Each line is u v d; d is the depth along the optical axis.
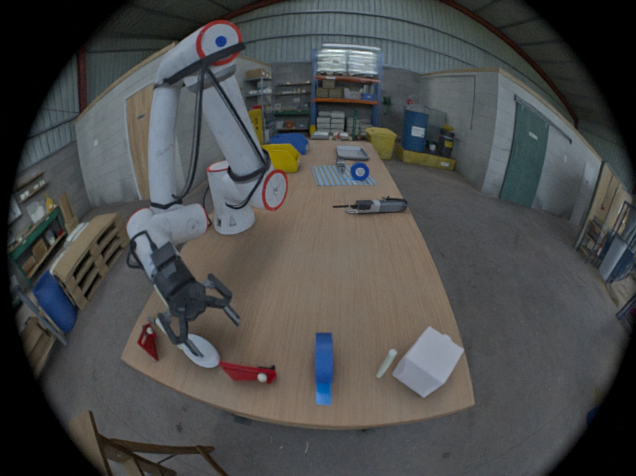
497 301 1.477
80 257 1.114
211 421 0.807
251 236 0.678
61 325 0.709
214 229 0.708
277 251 0.624
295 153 1.218
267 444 0.759
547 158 2.508
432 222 2.429
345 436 0.822
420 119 3.768
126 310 1.277
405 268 0.578
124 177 2.720
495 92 2.172
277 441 0.782
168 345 0.363
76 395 0.420
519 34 2.051
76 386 0.479
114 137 2.168
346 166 1.218
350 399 0.318
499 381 0.922
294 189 0.956
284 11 4.065
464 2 2.285
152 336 0.361
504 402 0.779
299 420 0.285
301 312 0.466
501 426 0.641
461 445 0.646
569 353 0.800
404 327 0.435
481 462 0.482
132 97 1.789
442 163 4.206
